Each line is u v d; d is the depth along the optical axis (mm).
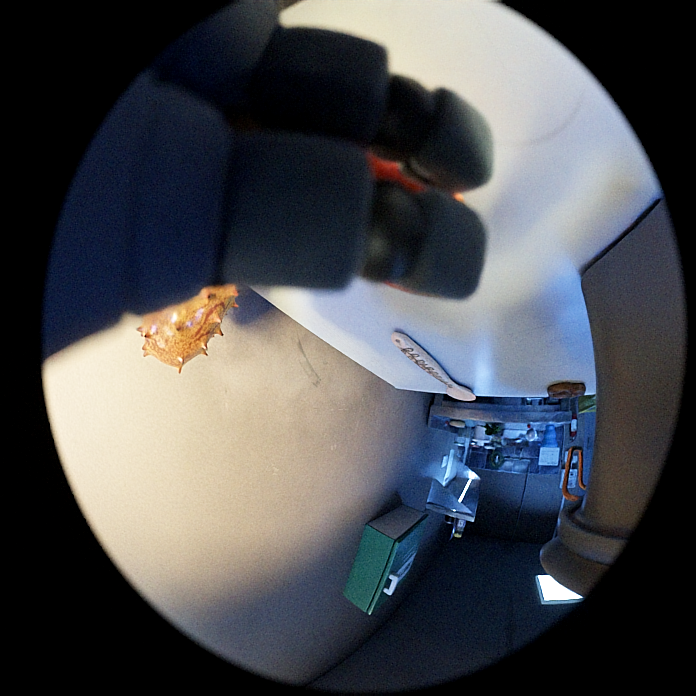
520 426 658
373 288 148
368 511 471
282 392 306
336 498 377
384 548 377
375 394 525
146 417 121
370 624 404
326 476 363
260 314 282
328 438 380
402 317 173
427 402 868
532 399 2404
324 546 321
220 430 210
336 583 318
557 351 127
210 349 213
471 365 222
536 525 1443
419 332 188
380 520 493
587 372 129
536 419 504
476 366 220
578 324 87
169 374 160
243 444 236
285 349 318
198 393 192
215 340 220
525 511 1748
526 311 107
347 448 423
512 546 1422
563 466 1651
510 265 84
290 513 276
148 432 119
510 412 594
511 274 88
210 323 102
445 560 1485
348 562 374
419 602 784
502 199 57
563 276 68
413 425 732
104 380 74
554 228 52
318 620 215
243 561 165
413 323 176
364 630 355
